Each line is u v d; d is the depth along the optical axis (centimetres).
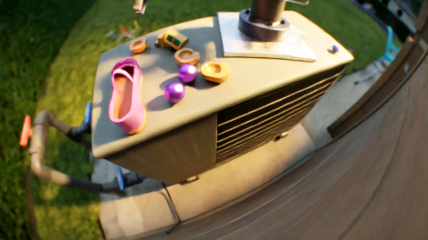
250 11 38.0
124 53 41.0
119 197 82.4
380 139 17.5
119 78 33.9
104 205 78.7
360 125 50.2
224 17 47.4
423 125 5.3
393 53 239.2
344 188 15.1
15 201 42.8
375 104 54.6
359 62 162.0
